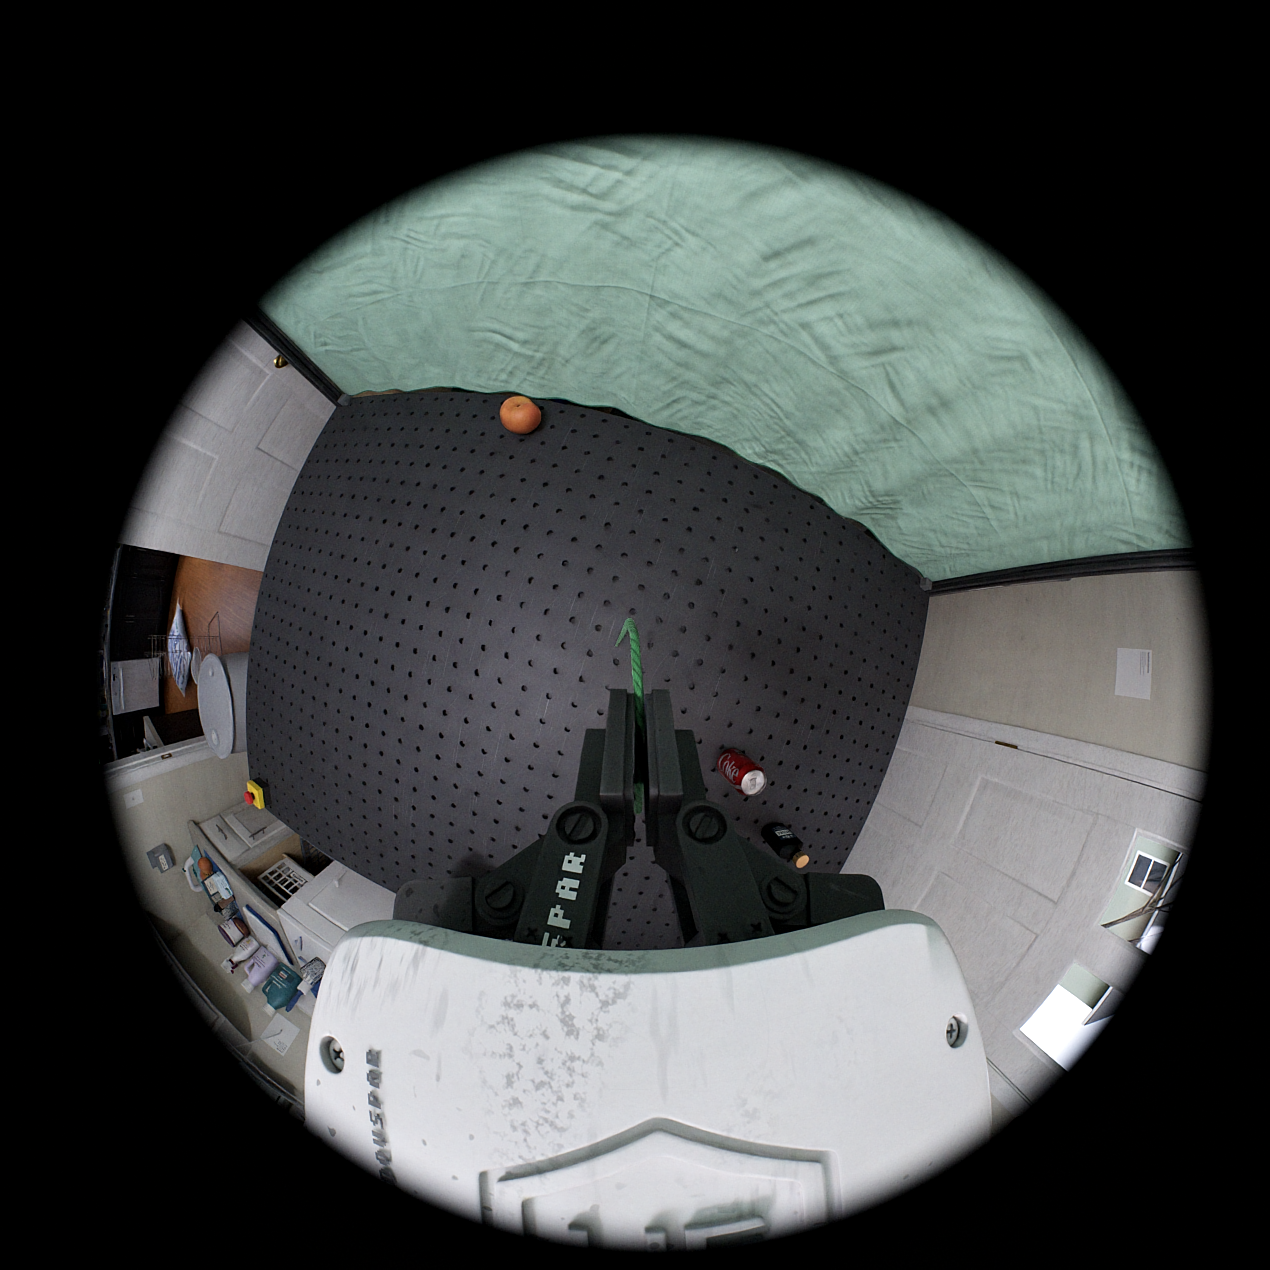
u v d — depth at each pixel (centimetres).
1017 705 61.8
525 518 51.3
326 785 49.1
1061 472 13.8
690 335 27.6
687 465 55.1
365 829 51.9
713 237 10.4
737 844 5.5
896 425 29.8
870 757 69.0
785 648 61.7
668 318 25.2
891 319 13.4
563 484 51.5
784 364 29.1
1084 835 26.8
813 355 25.1
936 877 72.0
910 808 95.8
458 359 33.6
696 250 12.8
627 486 53.3
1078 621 39.5
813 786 66.8
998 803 60.0
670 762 6.9
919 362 17.3
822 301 15.9
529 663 55.4
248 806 69.7
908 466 36.0
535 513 51.4
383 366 29.9
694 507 55.9
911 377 20.3
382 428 41.2
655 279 18.6
